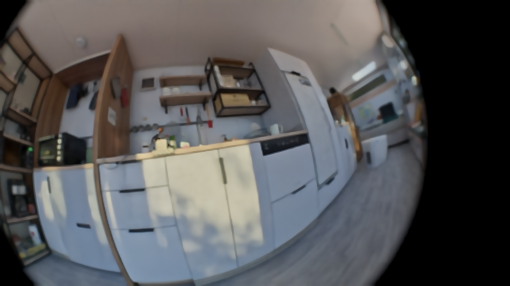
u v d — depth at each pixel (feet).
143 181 1.933
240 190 2.224
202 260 1.718
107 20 2.014
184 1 2.249
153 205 1.862
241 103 4.270
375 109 4.763
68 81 3.238
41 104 2.029
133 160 1.919
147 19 2.552
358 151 5.055
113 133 2.655
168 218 1.852
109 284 1.076
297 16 2.498
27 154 1.343
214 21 3.096
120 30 2.564
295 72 3.693
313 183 2.655
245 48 4.428
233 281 1.515
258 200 2.239
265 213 2.193
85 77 3.600
